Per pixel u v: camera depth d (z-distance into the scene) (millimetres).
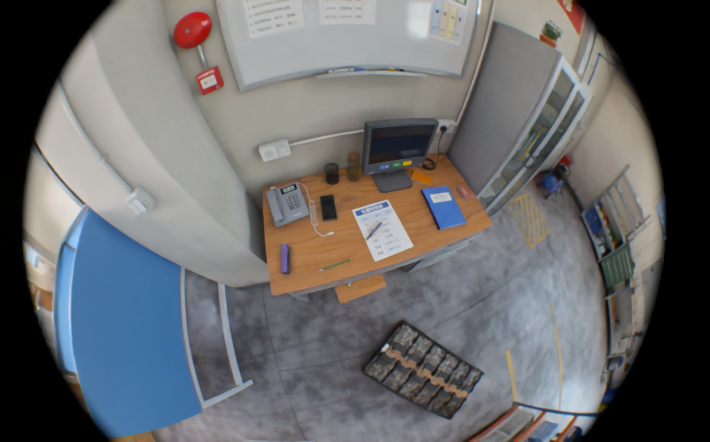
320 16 373
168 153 360
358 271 820
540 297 1268
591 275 1167
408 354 1104
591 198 1476
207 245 726
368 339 1293
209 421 740
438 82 713
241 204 918
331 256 857
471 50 523
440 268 1559
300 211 948
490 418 699
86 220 214
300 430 854
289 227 933
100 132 132
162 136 324
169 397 306
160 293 603
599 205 1218
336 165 1105
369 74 585
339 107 770
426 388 946
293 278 806
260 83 547
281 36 410
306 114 758
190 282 1484
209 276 1040
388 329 1326
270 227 935
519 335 1119
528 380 802
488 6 249
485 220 934
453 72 647
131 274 442
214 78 432
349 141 969
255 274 1208
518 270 1471
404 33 468
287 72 549
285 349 1246
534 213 1836
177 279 777
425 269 1562
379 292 1481
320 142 924
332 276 811
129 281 417
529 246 1597
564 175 1576
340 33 451
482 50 500
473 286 1449
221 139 706
